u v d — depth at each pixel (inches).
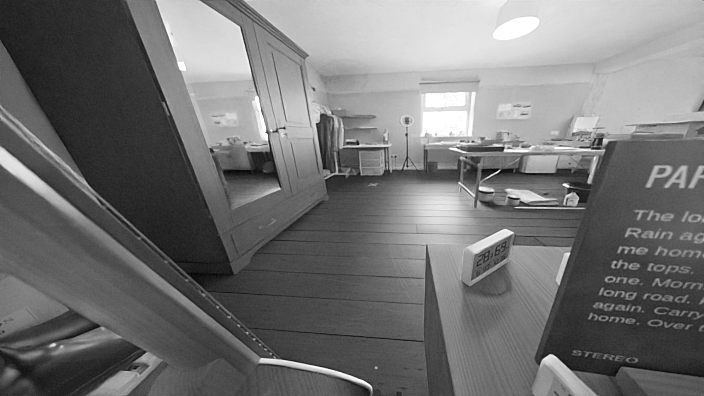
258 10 62.11
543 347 6.91
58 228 3.32
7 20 24.77
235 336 6.49
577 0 60.41
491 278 11.94
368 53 95.96
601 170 4.80
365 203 74.21
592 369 6.90
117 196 32.99
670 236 4.96
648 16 69.61
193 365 5.71
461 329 8.85
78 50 25.27
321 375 7.47
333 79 130.32
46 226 3.22
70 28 24.43
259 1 58.04
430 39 83.16
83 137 29.64
